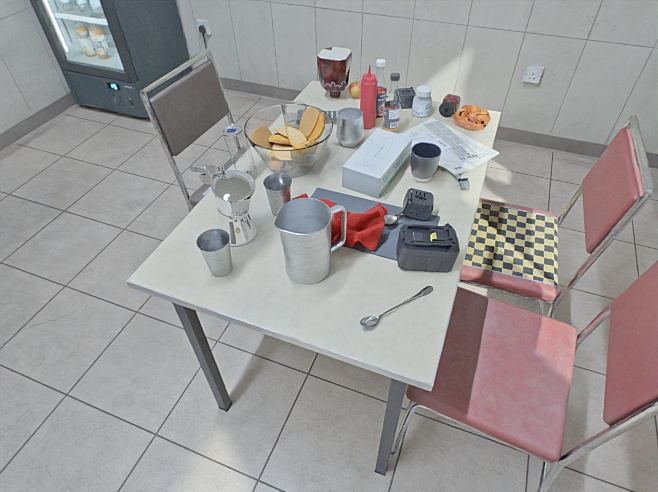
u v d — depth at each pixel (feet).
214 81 5.567
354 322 3.073
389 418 3.669
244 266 3.454
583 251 6.882
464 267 4.649
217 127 9.617
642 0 6.716
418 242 3.192
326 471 4.695
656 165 8.260
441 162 4.306
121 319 6.103
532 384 3.722
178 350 5.748
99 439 4.963
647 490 4.526
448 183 4.152
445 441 4.895
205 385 5.401
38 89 9.431
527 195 7.854
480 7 7.581
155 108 4.838
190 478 4.665
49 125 9.774
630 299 3.344
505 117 8.705
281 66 9.792
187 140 5.333
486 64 8.169
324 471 4.696
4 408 5.232
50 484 4.643
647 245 6.954
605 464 4.706
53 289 6.494
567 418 5.056
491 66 8.160
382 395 5.280
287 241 3.031
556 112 8.283
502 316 4.208
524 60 7.886
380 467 4.527
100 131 9.568
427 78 8.757
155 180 8.313
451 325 4.145
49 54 9.460
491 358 3.898
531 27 7.500
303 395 5.294
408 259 3.281
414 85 8.953
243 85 10.518
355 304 3.182
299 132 4.215
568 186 8.017
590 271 6.595
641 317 3.075
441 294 3.235
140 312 6.182
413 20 8.124
